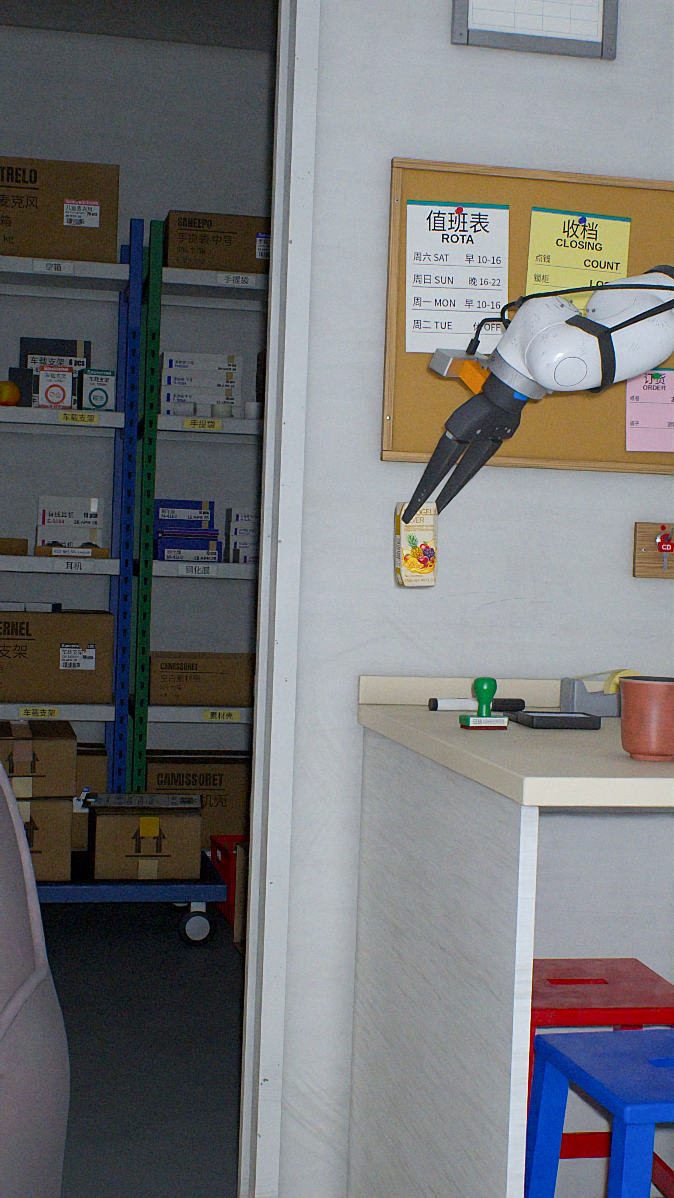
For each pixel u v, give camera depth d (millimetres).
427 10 2270
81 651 4698
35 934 857
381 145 2263
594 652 2349
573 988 2132
